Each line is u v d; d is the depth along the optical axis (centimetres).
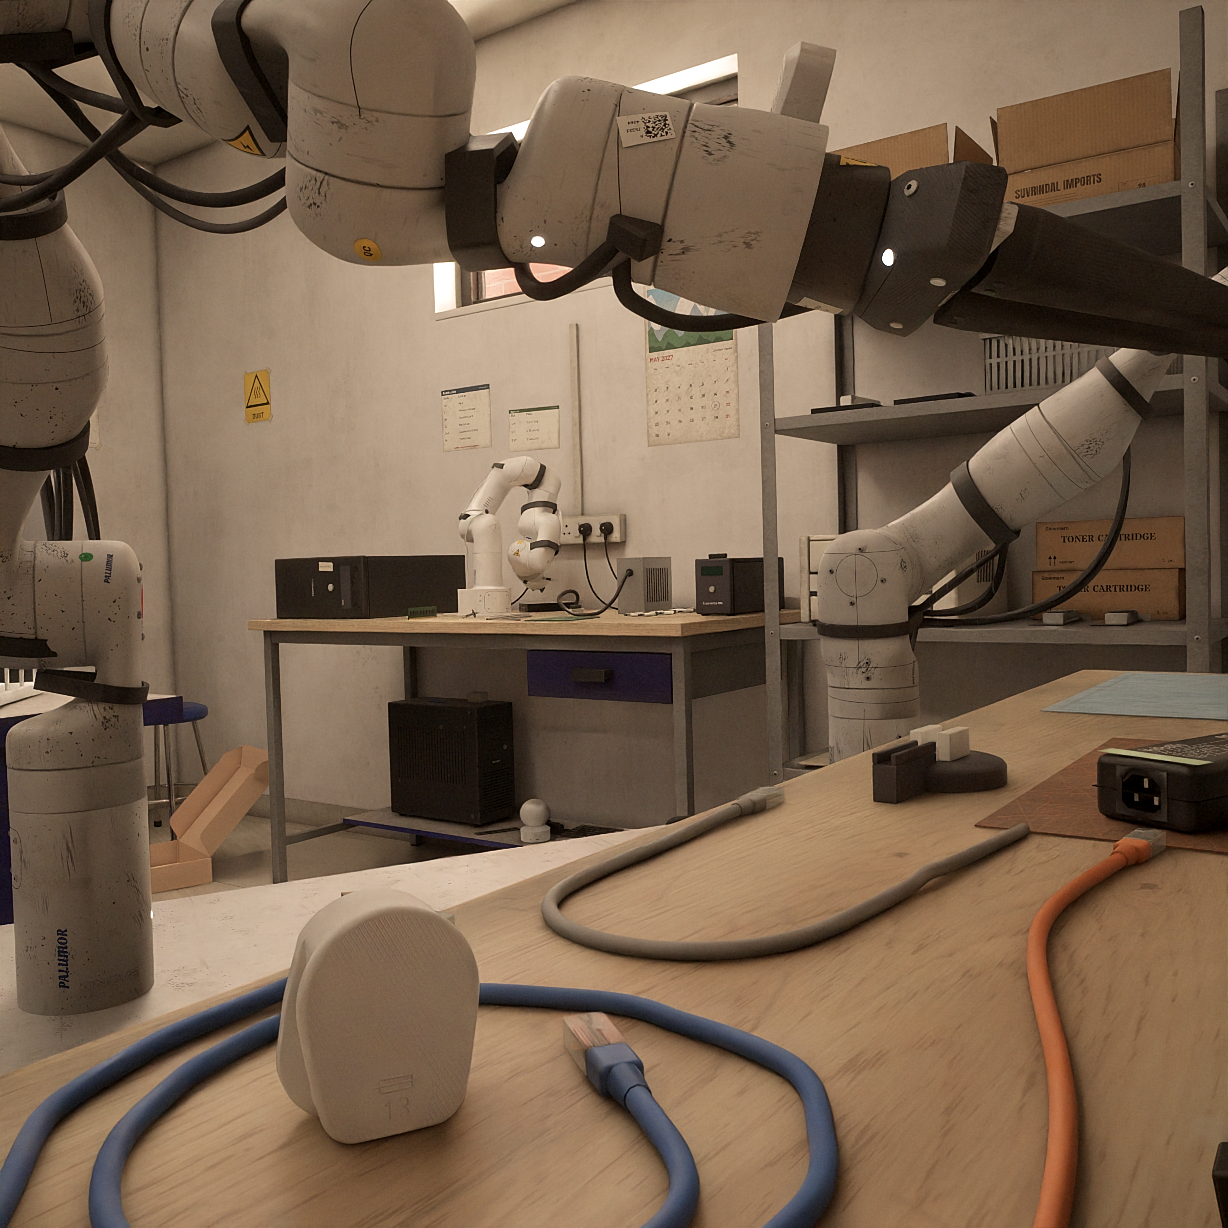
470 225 43.2
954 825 54.5
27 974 79.9
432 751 349.6
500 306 359.8
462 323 369.4
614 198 41.8
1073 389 105.5
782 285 42.5
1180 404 230.7
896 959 36.5
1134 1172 23.6
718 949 36.7
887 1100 27.0
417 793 354.2
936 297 43.3
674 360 323.4
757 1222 22.2
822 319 297.0
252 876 353.7
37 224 64.1
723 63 314.0
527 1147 25.3
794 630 255.9
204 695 457.7
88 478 88.8
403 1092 25.9
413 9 40.7
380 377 392.2
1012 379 234.4
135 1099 28.2
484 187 43.2
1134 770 52.7
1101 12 255.1
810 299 44.1
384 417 391.9
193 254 449.7
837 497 296.6
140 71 49.5
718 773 320.9
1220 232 232.6
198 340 450.2
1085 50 257.4
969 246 38.9
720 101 327.4
